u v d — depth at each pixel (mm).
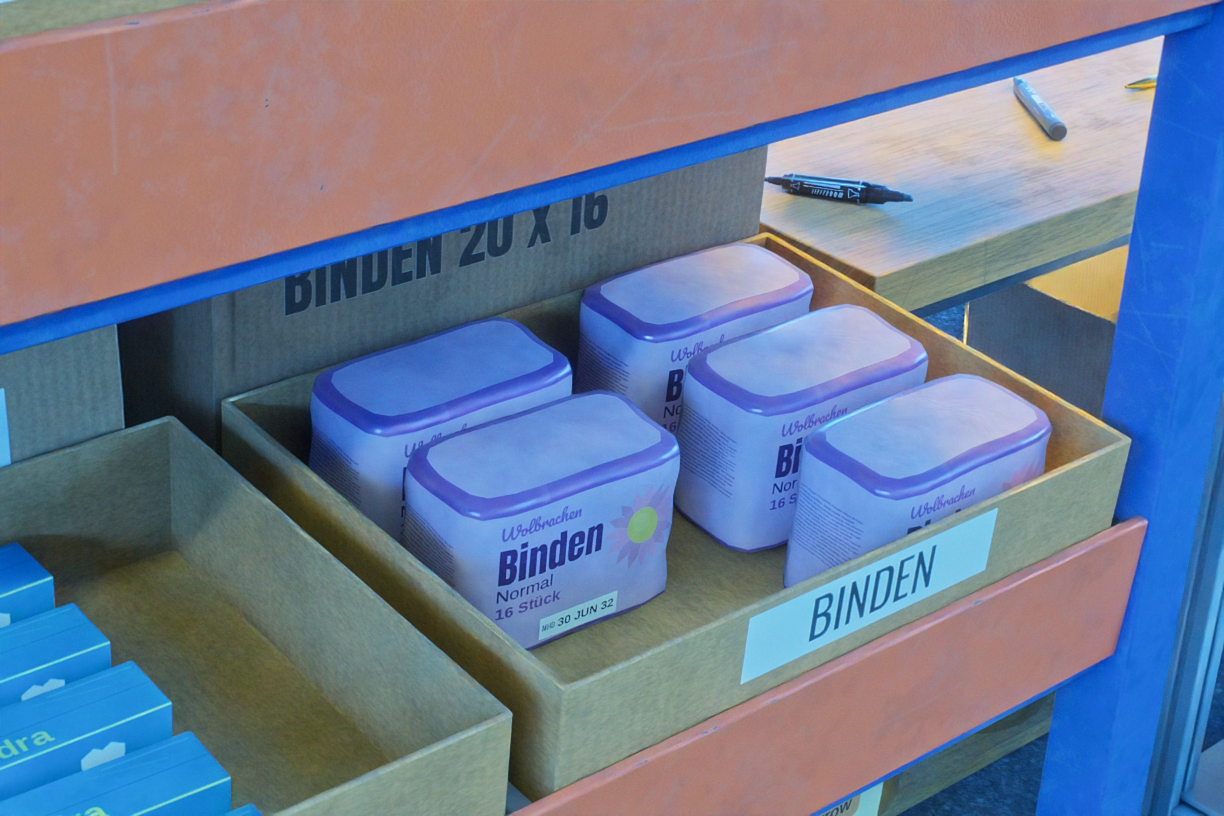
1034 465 1116
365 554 1019
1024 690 1163
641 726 962
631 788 962
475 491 1013
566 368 1125
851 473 1060
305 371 1130
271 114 699
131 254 688
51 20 643
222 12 669
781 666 1014
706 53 817
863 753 1081
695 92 823
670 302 1192
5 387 1013
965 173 1704
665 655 949
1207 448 1174
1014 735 2208
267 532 1023
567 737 929
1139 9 989
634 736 962
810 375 1134
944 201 1650
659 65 804
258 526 1029
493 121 763
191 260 705
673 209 1257
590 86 786
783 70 850
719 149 859
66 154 656
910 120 1809
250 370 1106
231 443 1098
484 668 961
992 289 1704
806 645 1018
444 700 934
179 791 893
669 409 1193
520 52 756
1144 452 1157
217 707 1010
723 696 993
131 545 1096
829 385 1128
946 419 1106
